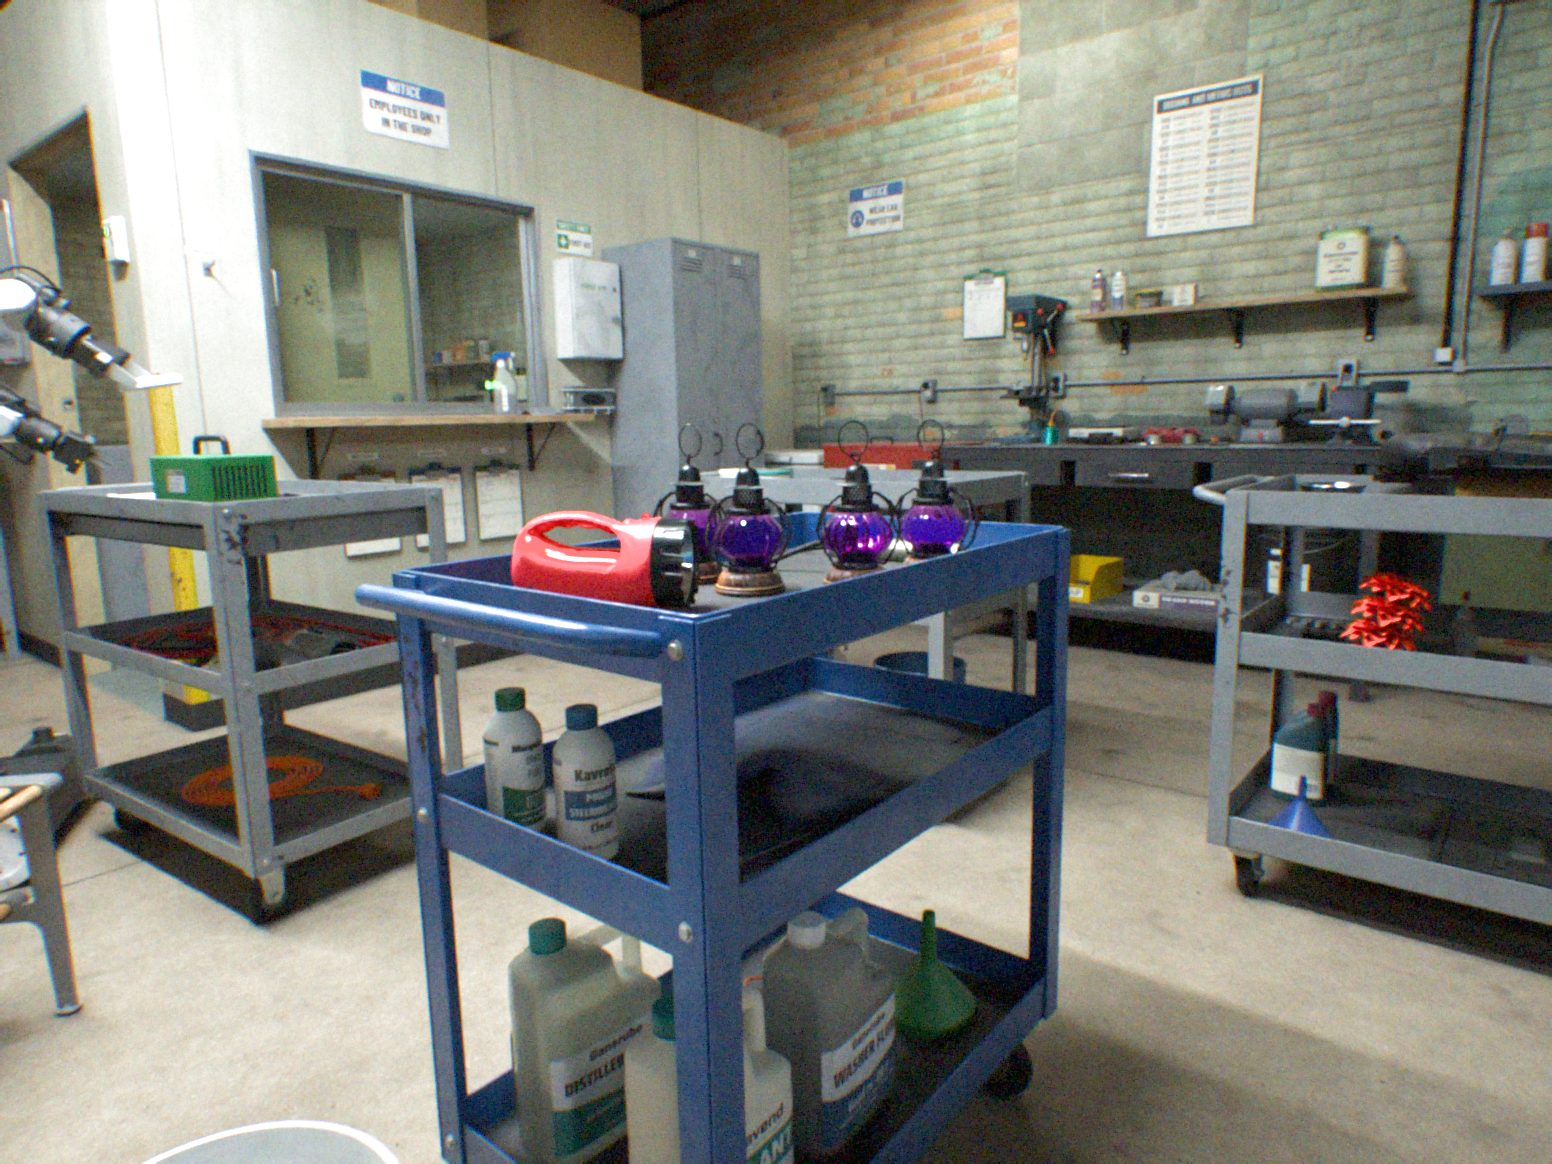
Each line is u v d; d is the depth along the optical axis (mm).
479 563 1143
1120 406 4441
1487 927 1898
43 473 3991
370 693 3722
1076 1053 1550
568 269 4179
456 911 2042
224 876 2223
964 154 4753
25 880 2224
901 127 4951
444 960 1112
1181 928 1917
